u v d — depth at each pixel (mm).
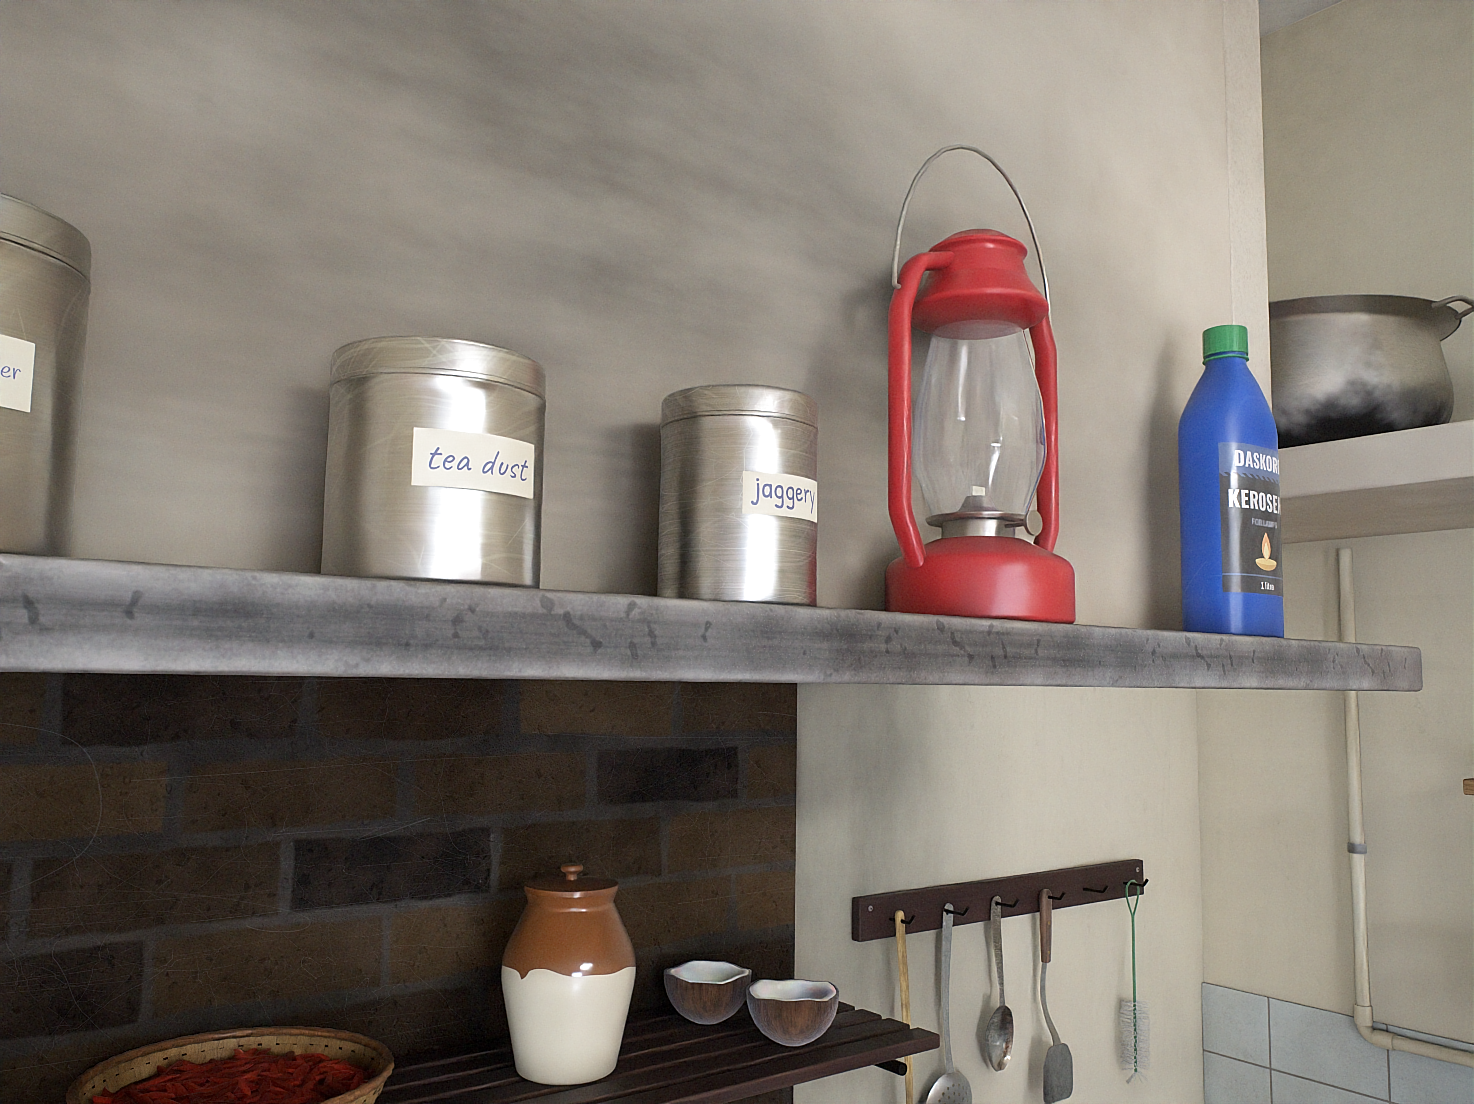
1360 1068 1932
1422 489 1515
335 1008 1204
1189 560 963
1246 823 2128
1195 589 956
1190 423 971
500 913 1322
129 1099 980
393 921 1248
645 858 1444
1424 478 1458
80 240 448
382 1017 1233
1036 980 1886
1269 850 2091
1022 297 759
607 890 1185
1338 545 2034
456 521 509
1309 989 2017
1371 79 2049
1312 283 2105
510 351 532
